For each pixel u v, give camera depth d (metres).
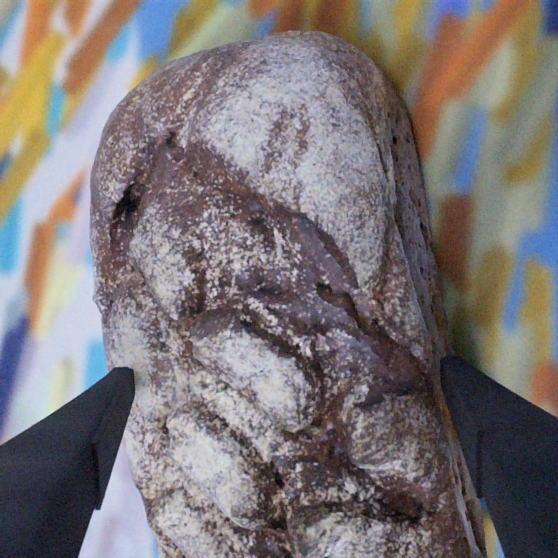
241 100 0.297
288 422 0.288
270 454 0.300
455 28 0.372
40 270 0.428
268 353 0.288
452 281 0.380
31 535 0.203
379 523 0.291
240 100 0.297
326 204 0.286
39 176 0.425
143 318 0.312
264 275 0.295
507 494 0.221
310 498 0.296
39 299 0.430
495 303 0.376
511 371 0.376
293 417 0.288
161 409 0.312
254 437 0.300
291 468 0.299
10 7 0.423
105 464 0.262
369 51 0.382
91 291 0.422
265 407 0.292
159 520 0.316
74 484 0.233
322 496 0.295
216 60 0.310
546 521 0.200
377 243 0.289
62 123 0.420
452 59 0.374
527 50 0.366
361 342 0.291
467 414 0.263
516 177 0.370
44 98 0.422
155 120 0.313
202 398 0.304
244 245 0.297
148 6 0.406
